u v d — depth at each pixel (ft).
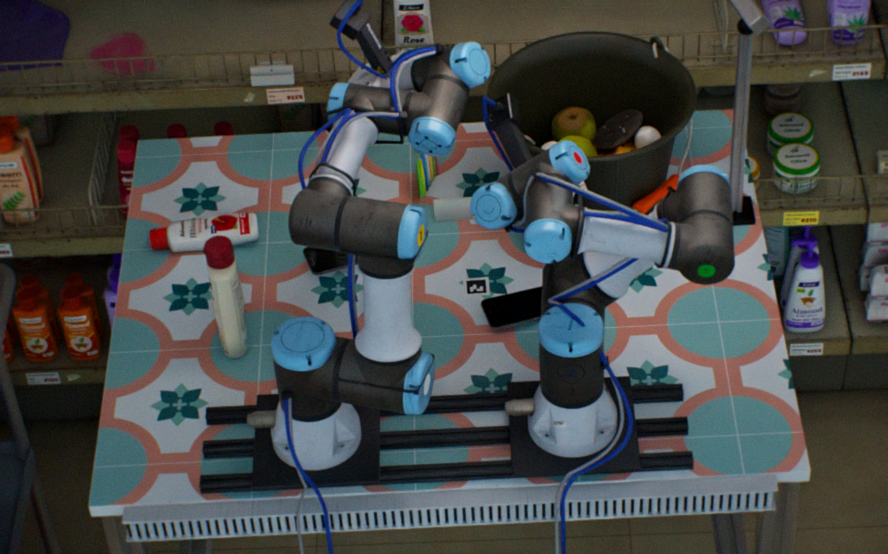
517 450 9.551
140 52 11.973
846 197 12.359
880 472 13.102
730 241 8.890
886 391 13.606
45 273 13.979
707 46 11.749
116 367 10.195
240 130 13.174
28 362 13.368
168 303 10.510
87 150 13.104
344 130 9.022
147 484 9.627
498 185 9.155
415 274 10.575
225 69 11.669
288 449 9.530
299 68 11.790
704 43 11.771
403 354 9.015
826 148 12.759
